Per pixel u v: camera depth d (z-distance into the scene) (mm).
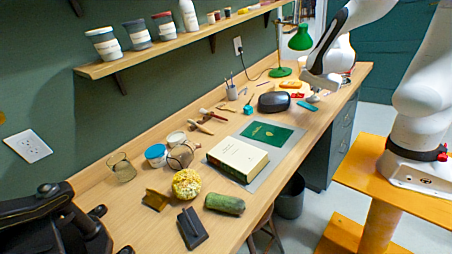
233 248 577
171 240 624
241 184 740
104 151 930
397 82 2221
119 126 949
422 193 664
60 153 814
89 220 615
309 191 1665
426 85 495
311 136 883
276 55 1724
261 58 1633
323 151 1351
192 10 918
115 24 837
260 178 746
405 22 1947
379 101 2417
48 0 691
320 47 754
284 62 1711
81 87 807
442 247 1234
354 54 780
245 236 615
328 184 1543
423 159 635
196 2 1080
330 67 792
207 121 1166
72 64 770
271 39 1666
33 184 783
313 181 1577
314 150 1399
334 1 2191
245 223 620
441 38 481
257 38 1530
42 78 723
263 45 1608
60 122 788
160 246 616
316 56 774
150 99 1027
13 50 664
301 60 1427
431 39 498
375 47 2170
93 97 844
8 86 675
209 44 1212
